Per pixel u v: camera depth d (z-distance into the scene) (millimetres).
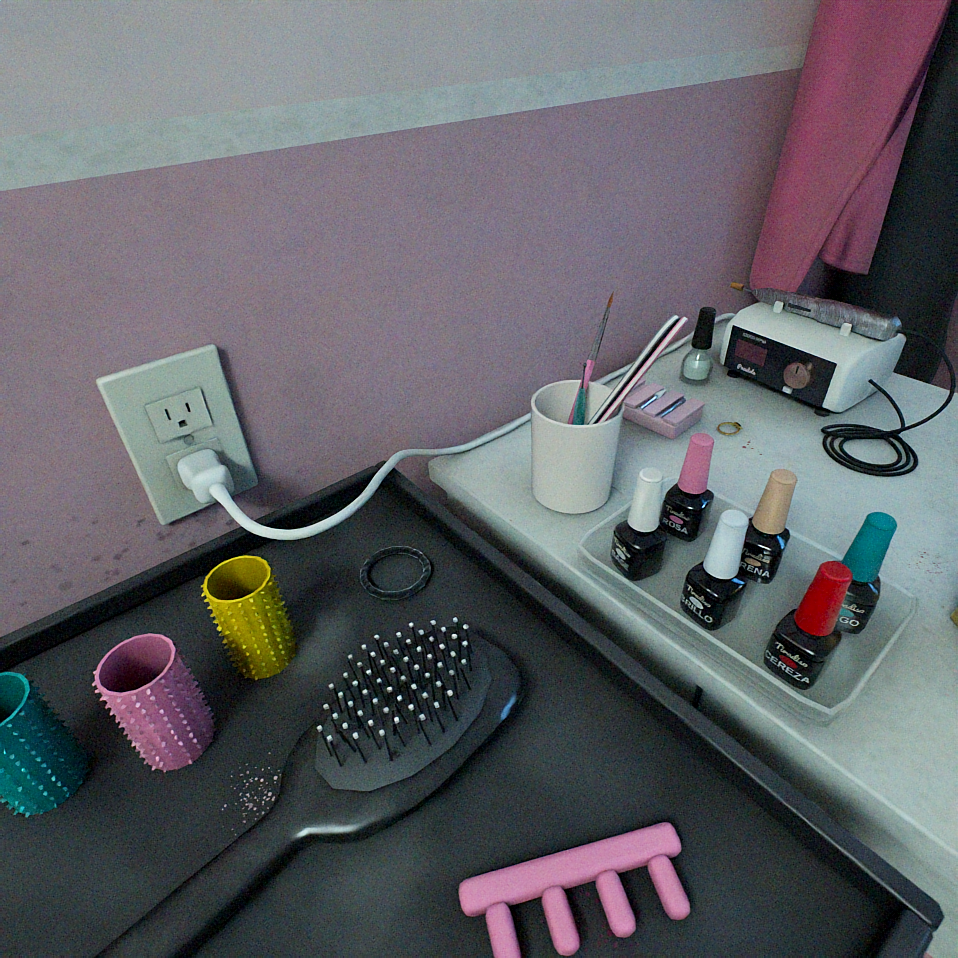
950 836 300
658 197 623
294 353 443
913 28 598
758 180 724
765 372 619
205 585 313
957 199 846
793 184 697
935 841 300
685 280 721
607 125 536
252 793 291
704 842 269
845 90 633
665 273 689
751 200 734
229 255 384
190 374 396
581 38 478
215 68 336
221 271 386
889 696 360
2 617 396
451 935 244
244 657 330
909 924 229
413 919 249
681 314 749
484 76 441
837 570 323
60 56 295
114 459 396
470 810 282
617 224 601
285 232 400
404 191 441
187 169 349
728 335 640
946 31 764
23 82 291
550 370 637
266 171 376
